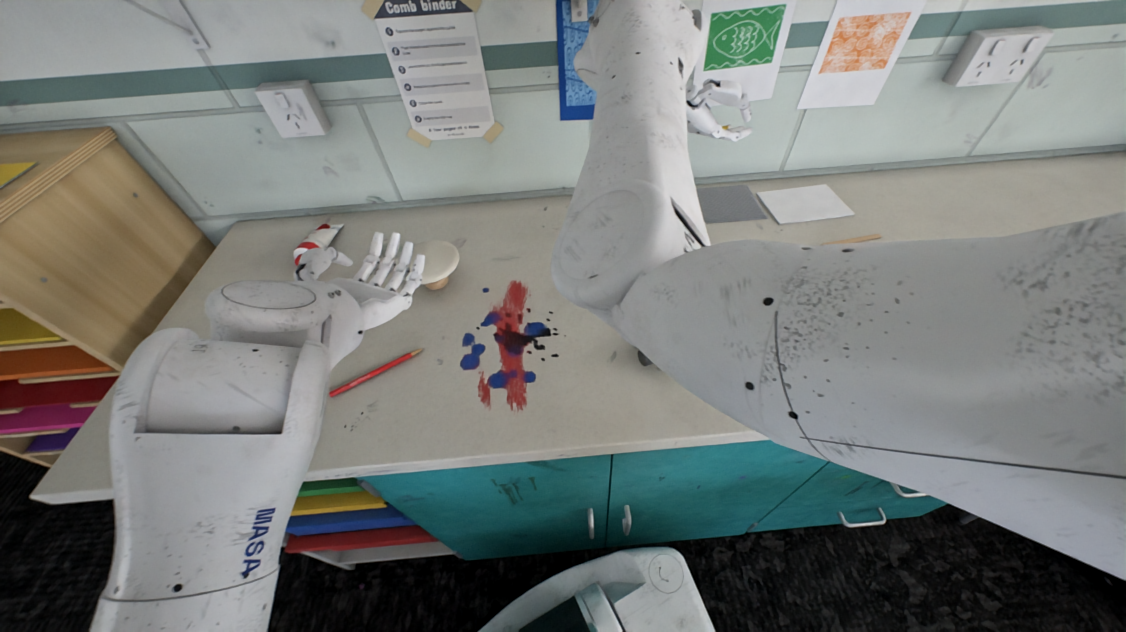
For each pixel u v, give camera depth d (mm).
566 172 822
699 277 189
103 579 1140
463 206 847
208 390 243
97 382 786
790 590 1059
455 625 1041
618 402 544
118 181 705
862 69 713
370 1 590
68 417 830
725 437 515
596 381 566
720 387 180
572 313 647
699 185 861
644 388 556
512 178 823
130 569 216
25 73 627
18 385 789
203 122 699
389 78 669
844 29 663
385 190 822
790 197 814
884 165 865
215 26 600
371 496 691
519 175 819
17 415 837
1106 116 817
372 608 1071
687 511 856
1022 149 861
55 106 664
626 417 529
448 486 634
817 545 1122
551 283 692
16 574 1157
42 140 665
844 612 1025
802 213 780
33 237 586
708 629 715
